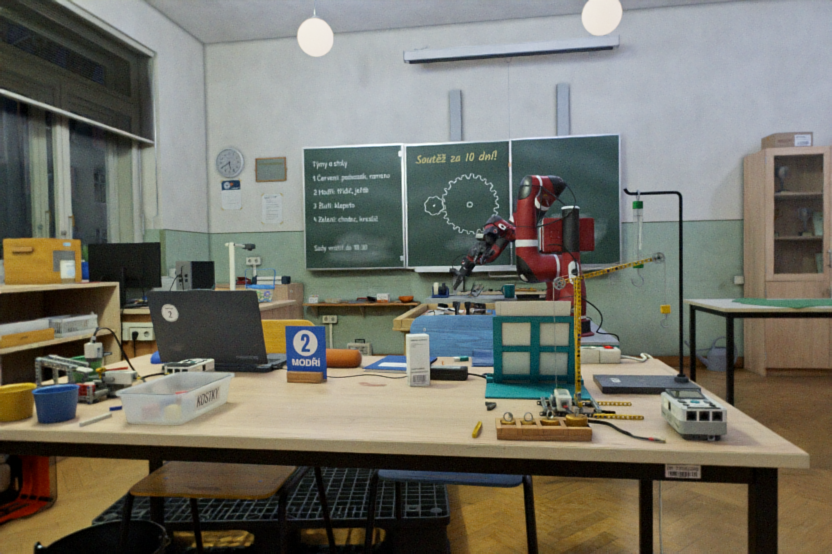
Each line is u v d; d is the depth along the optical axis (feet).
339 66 18.202
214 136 18.921
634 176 16.936
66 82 13.706
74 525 7.154
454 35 17.618
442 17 17.119
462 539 6.627
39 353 10.983
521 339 4.086
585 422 2.964
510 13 16.920
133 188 16.177
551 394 3.495
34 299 10.881
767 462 2.695
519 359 4.156
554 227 8.715
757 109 16.368
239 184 18.835
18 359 10.504
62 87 12.956
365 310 18.313
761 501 2.793
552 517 7.154
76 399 3.526
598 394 3.912
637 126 16.881
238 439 3.101
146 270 11.614
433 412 3.516
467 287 17.792
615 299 17.125
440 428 3.177
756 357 15.737
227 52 18.763
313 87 18.354
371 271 18.244
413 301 18.066
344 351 5.079
